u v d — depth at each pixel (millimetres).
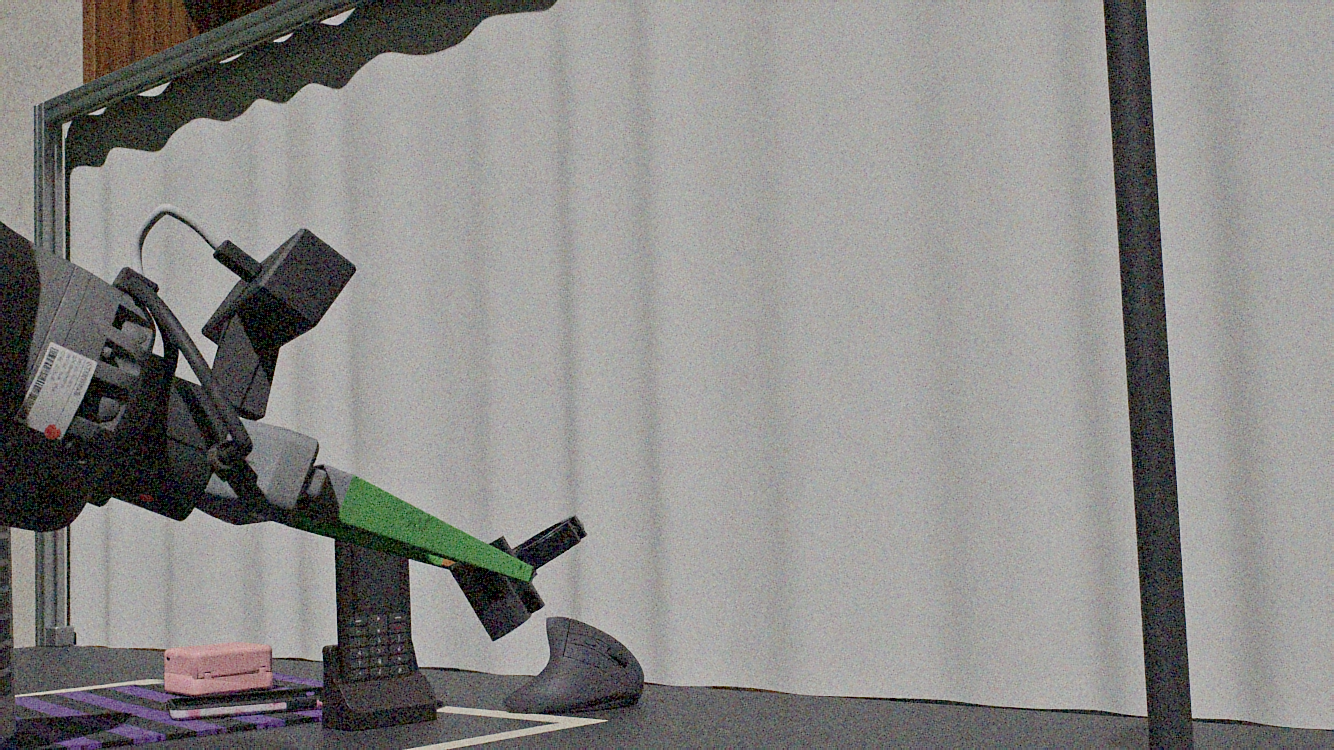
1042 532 1191
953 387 1250
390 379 1725
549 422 1562
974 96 1242
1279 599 1057
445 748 1091
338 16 1837
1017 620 1198
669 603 1429
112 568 2112
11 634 1169
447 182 1691
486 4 1644
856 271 1313
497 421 1599
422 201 1716
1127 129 668
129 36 2567
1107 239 1161
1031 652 1189
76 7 2579
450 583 1669
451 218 1684
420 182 1719
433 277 1702
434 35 1713
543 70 1589
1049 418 1194
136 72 2068
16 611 2659
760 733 1109
